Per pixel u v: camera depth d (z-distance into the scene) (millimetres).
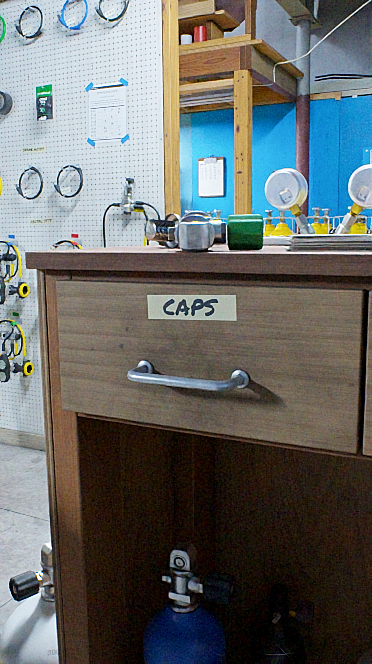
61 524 729
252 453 1031
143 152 2875
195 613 776
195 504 1000
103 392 647
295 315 539
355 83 4344
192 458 982
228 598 749
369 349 514
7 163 3256
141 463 908
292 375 549
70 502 717
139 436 898
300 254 530
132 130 2884
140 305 610
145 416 627
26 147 3181
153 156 2854
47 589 924
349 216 941
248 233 597
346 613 995
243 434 580
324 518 989
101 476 745
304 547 1012
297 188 967
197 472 999
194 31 3758
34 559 2274
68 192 3103
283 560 1034
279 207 988
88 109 2977
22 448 3468
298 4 4056
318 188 4579
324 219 4383
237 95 3678
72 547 726
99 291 630
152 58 2782
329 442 542
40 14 2986
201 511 1024
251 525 1052
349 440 533
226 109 4812
